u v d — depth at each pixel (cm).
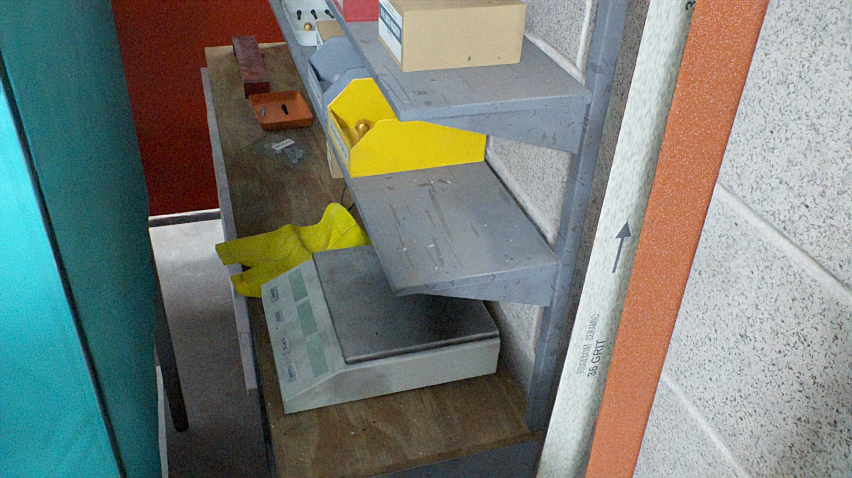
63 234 60.9
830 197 48.8
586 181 75.5
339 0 84.4
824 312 50.7
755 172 55.2
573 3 77.7
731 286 59.6
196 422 212.8
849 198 47.4
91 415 67.0
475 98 67.4
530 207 95.5
